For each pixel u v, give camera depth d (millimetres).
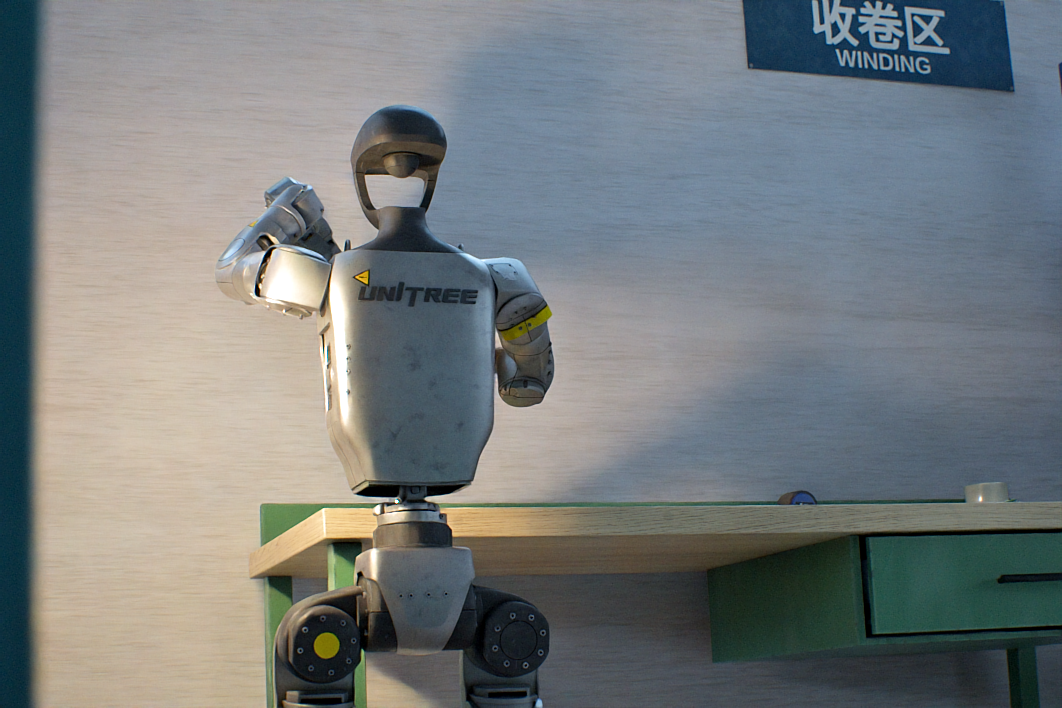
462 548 2133
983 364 3434
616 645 3090
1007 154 3553
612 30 3332
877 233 3420
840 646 2606
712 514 2485
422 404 2135
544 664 3044
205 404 2956
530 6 3290
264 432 2977
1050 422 3456
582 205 3240
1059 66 3564
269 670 2793
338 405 2126
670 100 3339
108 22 3036
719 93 3375
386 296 2141
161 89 3042
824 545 2663
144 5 3062
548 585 3075
